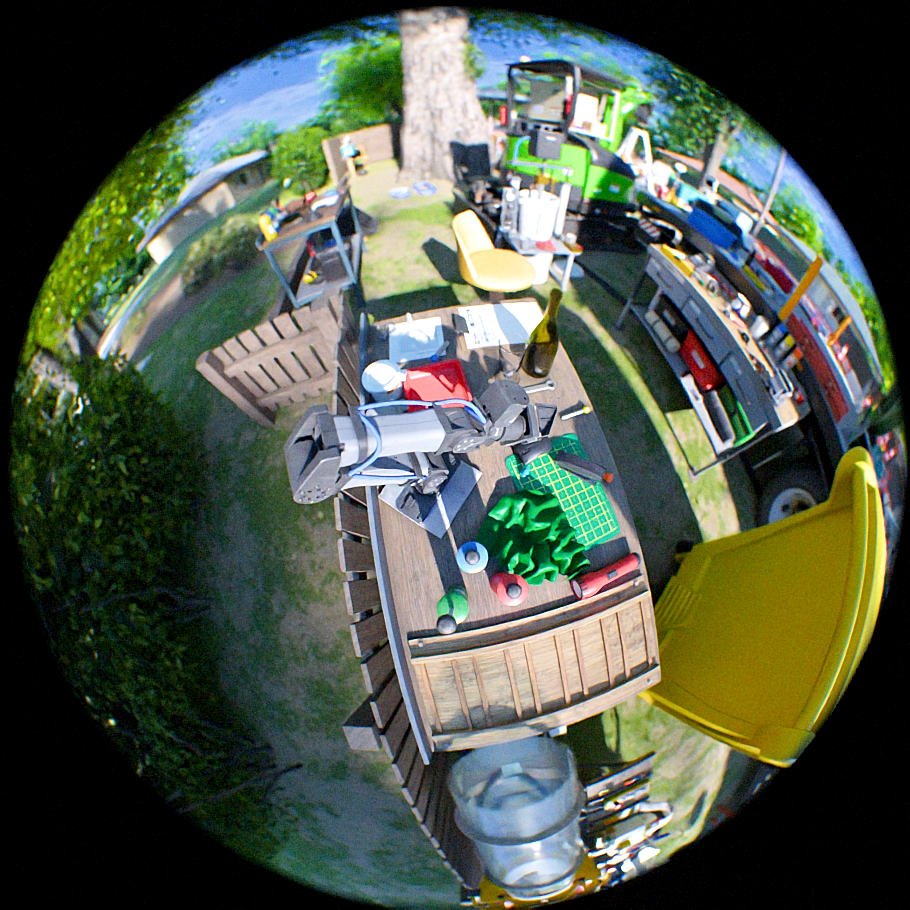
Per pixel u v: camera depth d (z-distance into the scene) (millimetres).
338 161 4191
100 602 315
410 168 3506
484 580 614
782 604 331
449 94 1842
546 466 703
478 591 606
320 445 368
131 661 331
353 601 641
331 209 1317
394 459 488
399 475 489
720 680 381
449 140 2793
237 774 417
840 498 211
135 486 709
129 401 713
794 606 274
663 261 1101
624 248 2348
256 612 1208
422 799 422
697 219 990
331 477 346
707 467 1256
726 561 756
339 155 4198
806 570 291
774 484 1028
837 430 419
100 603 312
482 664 530
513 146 1511
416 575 624
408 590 612
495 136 3938
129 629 415
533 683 497
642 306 1605
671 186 3579
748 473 1369
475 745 450
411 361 848
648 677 468
